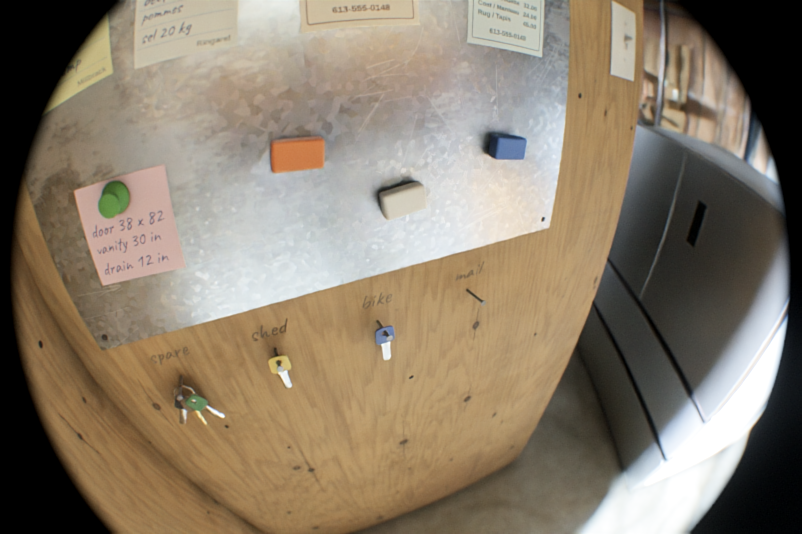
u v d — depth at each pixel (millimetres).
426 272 395
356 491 653
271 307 333
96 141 177
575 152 398
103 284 234
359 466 586
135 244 236
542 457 1037
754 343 435
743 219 482
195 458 402
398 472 672
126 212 220
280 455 472
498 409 694
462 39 264
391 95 272
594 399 1211
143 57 165
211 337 319
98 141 178
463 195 359
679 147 698
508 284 472
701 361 630
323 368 407
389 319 409
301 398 420
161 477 332
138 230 232
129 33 147
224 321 317
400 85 270
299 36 214
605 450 1009
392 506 806
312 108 252
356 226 326
